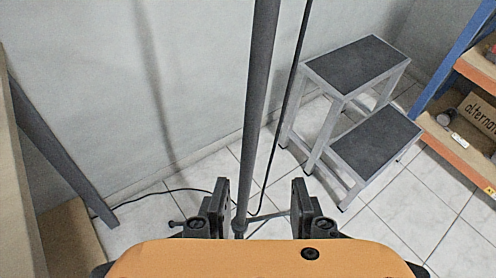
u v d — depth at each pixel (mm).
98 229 909
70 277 595
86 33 543
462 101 1413
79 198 726
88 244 650
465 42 937
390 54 1012
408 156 1275
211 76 877
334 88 849
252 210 1031
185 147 1034
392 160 971
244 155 437
